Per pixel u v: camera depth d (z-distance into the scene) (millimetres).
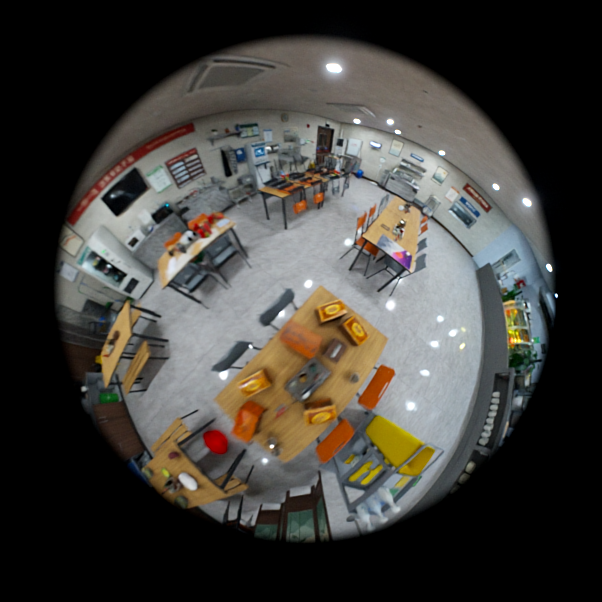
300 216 2614
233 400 609
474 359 1128
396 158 2899
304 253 2119
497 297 1203
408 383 1202
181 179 1434
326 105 1171
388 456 375
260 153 2195
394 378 1262
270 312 906
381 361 1385
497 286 1267
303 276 1919
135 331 1236
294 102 1072
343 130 3103
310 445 882
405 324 1607
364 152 3540
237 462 526
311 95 748
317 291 997
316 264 2025
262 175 2795
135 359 727
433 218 3543
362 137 2981
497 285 1273
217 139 1353
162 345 1231
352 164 3747
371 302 1763
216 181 2086
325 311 784
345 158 3548
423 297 1823
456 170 1471
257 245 2188
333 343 753
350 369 745
